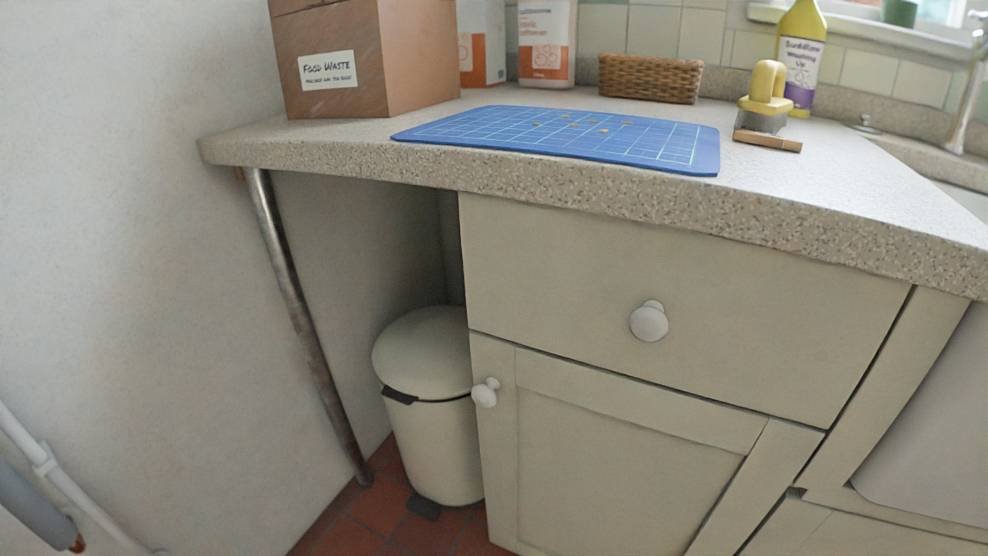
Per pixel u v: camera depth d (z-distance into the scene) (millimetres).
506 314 438
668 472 462
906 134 563
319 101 518
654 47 711
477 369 506
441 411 763
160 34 418
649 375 394
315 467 907
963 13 507
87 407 433
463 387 749
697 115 513
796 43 521
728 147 356
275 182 663
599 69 624
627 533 567
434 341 816
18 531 340
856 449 323
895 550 353
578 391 448
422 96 541
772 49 618
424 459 860
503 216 378
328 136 416
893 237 216
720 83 684
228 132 523
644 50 722
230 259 617
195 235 551
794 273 283
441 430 794
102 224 420
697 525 490
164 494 557
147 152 453
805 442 347
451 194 1113
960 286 204
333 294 860
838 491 355
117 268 450
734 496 424
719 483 435
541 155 313
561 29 655
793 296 291
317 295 818
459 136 363
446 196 1124
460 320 877
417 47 503
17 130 300
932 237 202
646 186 281
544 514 639
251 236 645
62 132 347
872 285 256
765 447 372
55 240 368
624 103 579
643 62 583
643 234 326
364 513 959
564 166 301
